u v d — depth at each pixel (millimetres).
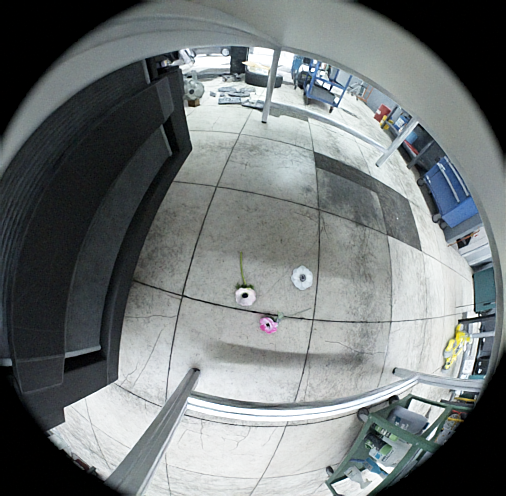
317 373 556
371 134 1431
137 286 609
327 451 354
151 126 258
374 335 624
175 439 363
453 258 949
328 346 600
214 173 838
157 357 522
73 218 149
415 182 1232
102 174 186
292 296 663
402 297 706
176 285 633
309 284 679
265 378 540
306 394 518
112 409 354
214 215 751
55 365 80
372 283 716
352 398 356
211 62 2797
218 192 796
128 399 411
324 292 680
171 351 544
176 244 689
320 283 692
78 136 117
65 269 143
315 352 589
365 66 134
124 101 150
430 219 1040
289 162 927
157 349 534
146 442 102
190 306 612
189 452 335
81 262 212
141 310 579
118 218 311
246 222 754
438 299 731
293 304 653
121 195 300
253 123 1069
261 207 789
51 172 88
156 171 417
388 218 896
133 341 527
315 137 1095
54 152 83
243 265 687
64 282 140
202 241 705
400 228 888
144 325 560
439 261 869
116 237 319
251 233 738
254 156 914
